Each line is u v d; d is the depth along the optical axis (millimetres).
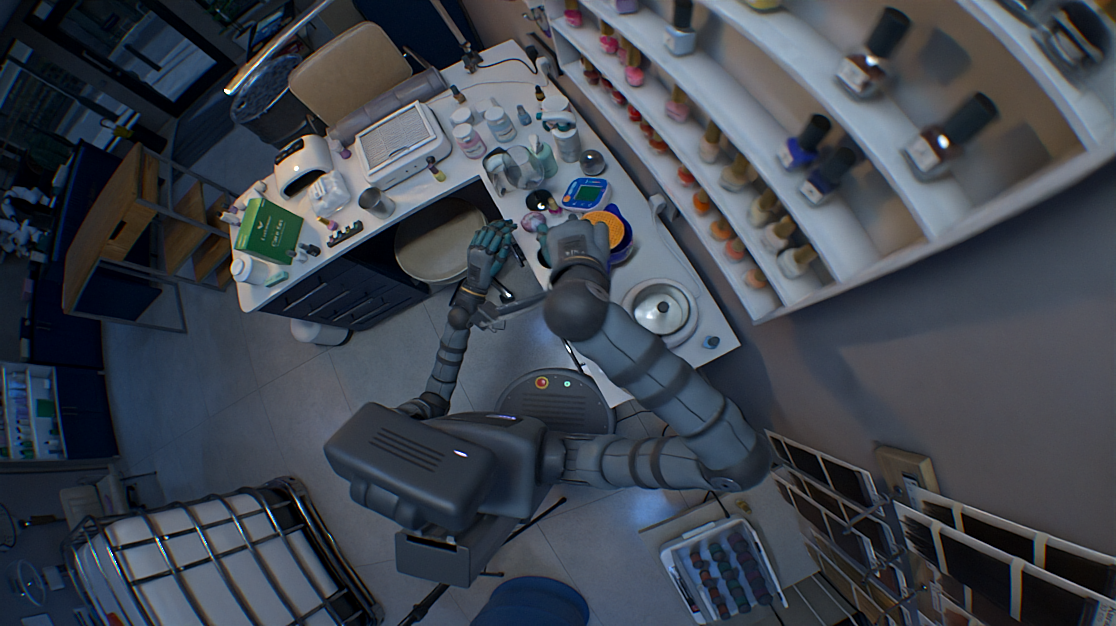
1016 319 163
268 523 1381
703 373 1474
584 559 1467
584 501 1524
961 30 99
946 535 211
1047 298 129
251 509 1353
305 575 1315
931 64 136
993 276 176
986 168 140
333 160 1144
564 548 1492
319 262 1069
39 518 896
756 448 365
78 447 1692
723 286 803
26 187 1537
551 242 486
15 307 1527
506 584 1464
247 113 1401
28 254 1101
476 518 555
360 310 1555
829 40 202
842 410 515
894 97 183
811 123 249
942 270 230
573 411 1394
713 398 355
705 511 912
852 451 523
